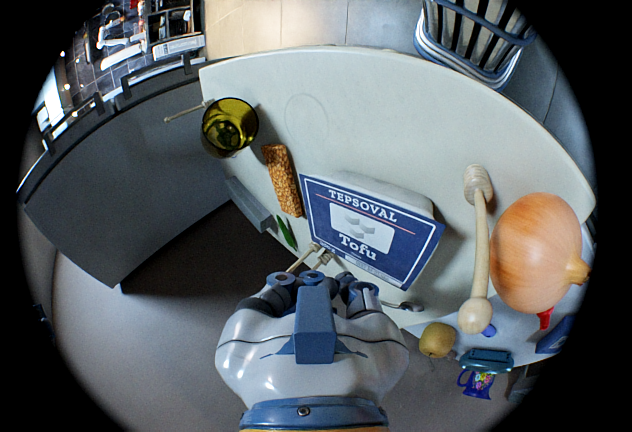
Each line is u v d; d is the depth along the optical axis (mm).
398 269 131
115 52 686
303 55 119
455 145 86
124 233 437
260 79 171
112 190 345
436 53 378
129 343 309
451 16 126
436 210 122
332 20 642
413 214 95
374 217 121
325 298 65
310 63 121
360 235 144
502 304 142
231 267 640
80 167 207
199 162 608
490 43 121
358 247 155
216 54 1494
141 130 356
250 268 644
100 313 328
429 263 154
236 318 76
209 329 458
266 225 405
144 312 432
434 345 239
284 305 107
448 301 154
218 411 240
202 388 293
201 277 594
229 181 403
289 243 366
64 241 182
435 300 170
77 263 240
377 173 148
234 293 567
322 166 192
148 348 333
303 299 65
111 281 409
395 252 124
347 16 577
